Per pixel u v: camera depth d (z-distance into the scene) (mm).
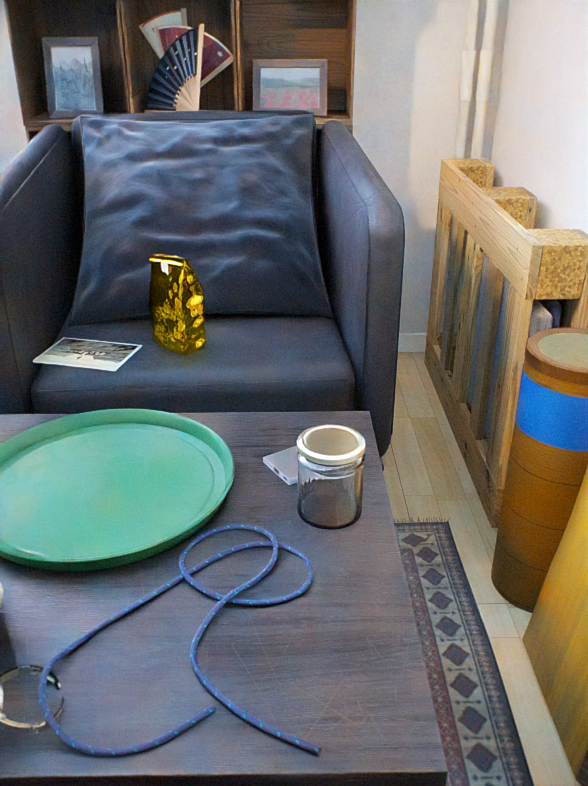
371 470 902
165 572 741
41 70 1914
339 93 1947
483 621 1294
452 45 1917
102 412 993
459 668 1196
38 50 1893
